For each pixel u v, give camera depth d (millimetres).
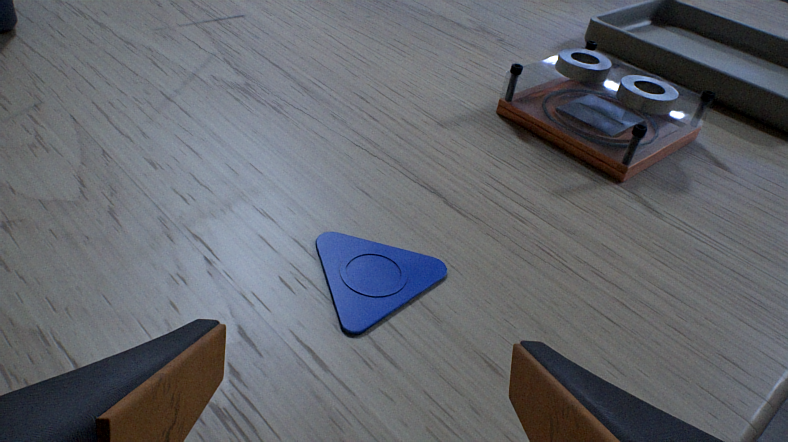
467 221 202
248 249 178
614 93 287
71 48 261
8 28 262
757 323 182
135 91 240
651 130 264
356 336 157
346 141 232
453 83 285
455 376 152
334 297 165
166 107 234
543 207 215
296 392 142
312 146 226
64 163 198
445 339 161
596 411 64
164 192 193
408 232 194
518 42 337
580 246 200
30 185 187
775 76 338
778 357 172
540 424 78
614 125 258
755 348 174
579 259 194
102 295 157
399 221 198
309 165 216
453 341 160
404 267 178
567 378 75
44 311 151
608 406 65
